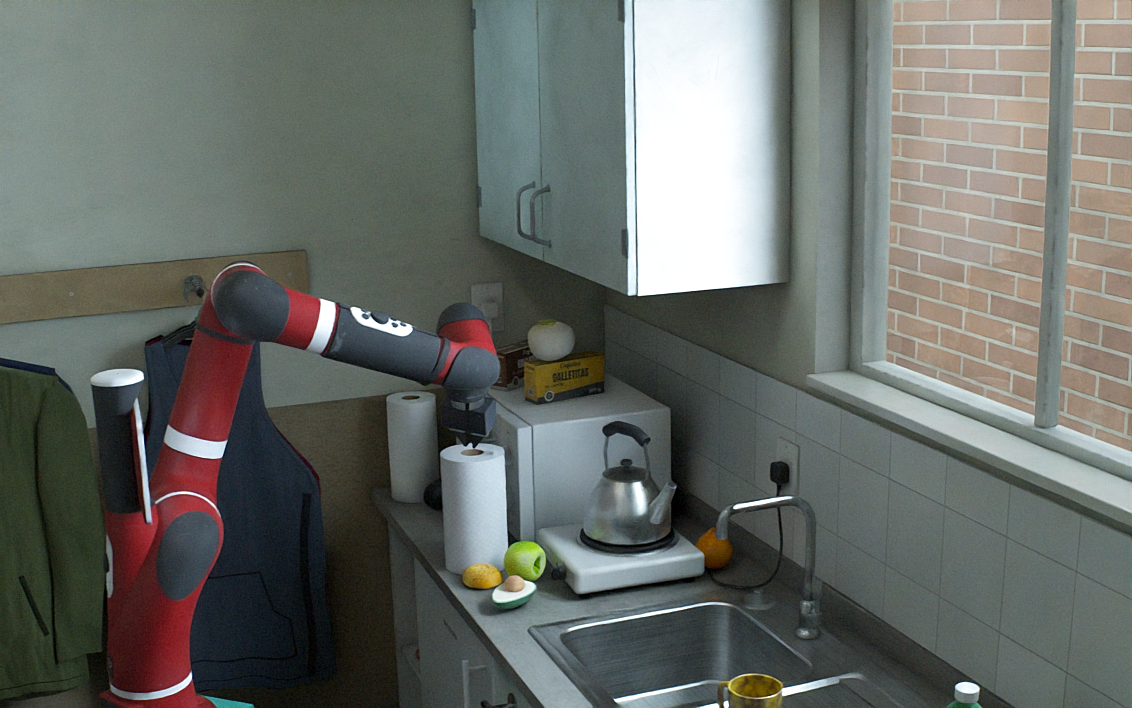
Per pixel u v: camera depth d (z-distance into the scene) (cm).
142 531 211.3
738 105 233.3
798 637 229.9
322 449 308.6
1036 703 187.7
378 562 319.1
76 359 284.8
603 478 258.4
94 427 289.0
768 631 233.1
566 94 250.5
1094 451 183.7
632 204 230.1
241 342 230.7
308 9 287.6
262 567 297.5
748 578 256.7
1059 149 185.8
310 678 306.6
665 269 234.6
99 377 206.6
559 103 254.3
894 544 219.1
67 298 279.7
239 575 295.9
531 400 285.5
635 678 242.3
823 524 239.9
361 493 314.1
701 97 230.5
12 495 269.0
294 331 215.3
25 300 276.6
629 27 223.5
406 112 299.9
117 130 278.4
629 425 255.6
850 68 229.5
